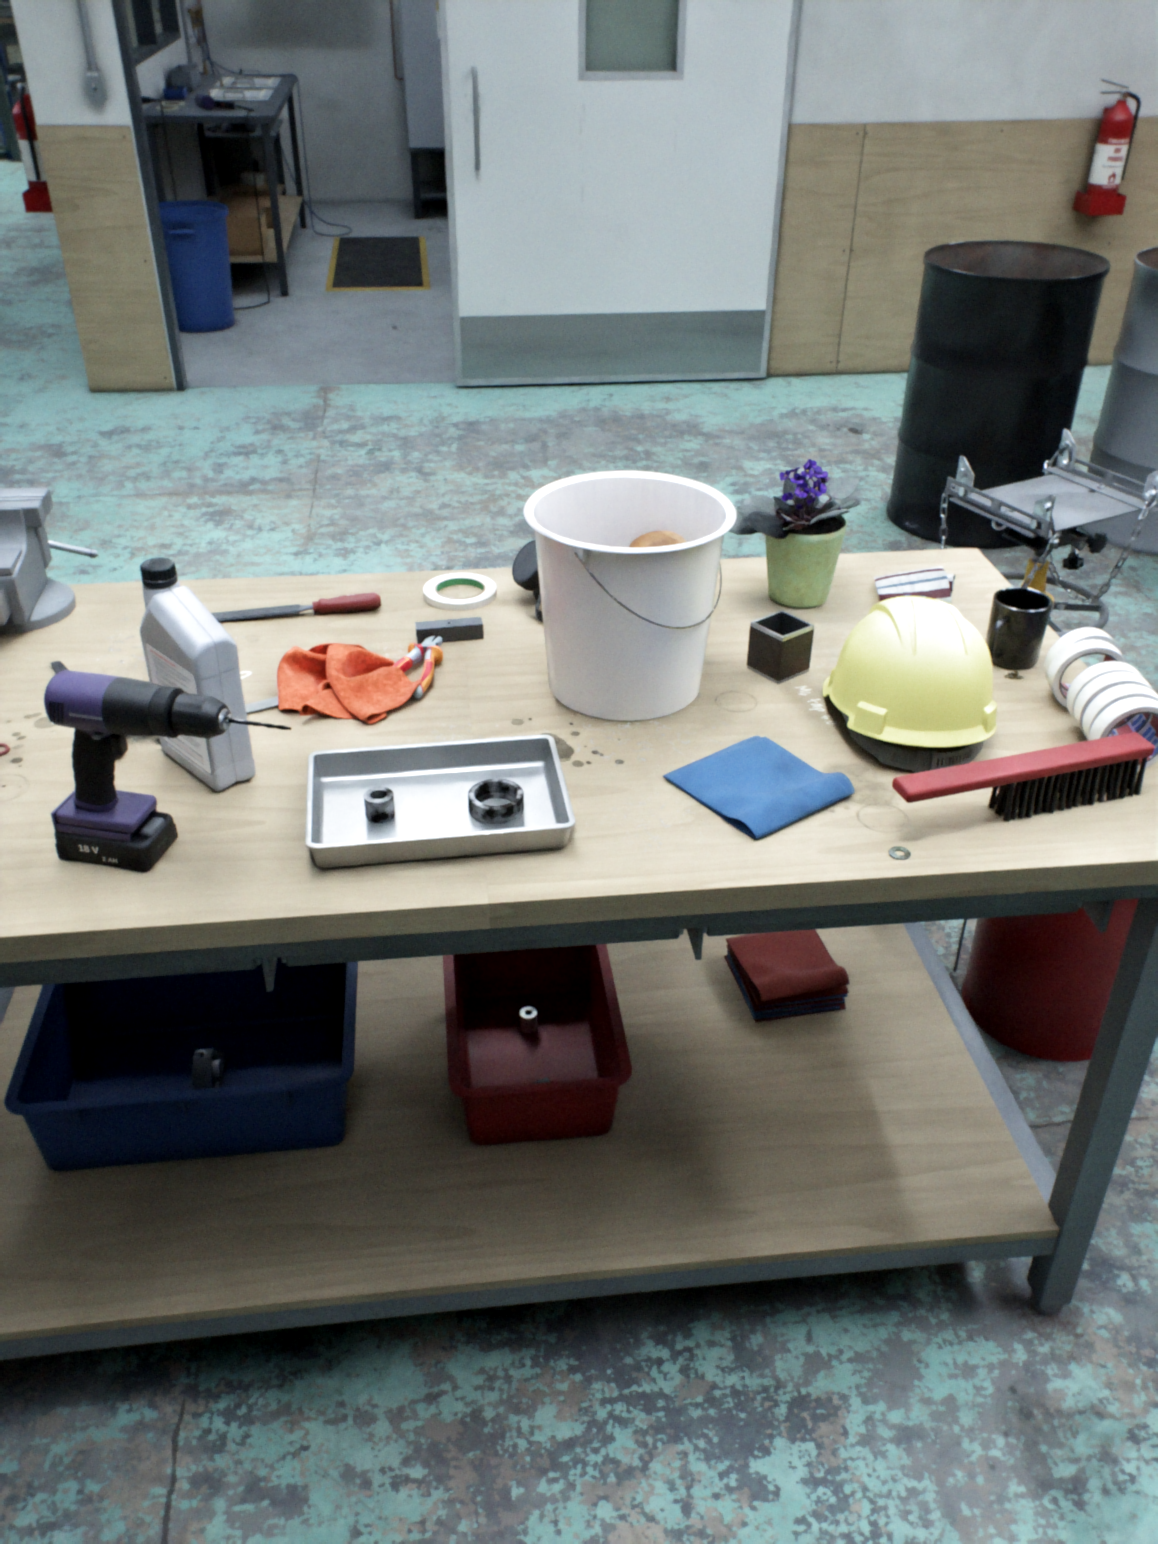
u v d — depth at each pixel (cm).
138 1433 189.5
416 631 199.4
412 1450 187.4
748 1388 195.5
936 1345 201.8
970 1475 185.4
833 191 586.1
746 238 587.2
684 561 166.8
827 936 250.8
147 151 551.5
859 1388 195.8
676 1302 207.3
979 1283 210.9
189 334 678.8
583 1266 189.1
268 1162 204.4
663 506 185.8
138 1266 188.9
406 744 166.5
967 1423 191.6
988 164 588.0
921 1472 185.6
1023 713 182.2
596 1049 224.0
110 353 587.5
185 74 774.4
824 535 201.1
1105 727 165.4
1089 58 570.7
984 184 592.3
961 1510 181.4
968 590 215.6
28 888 147.8
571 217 574.0
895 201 591.5
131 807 150.5
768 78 554.3
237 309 722.5
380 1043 226.0
